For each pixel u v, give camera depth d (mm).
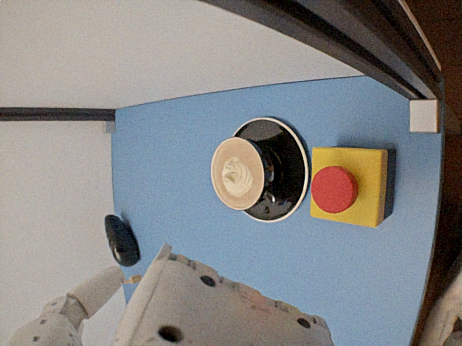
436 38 813
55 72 253
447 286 538
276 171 342
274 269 387
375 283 294
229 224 440
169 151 533
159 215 571
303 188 339
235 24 163
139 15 142
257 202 327
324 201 248
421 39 157
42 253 578
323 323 115
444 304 558
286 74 310
